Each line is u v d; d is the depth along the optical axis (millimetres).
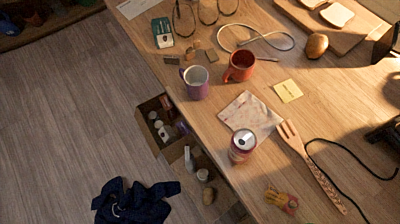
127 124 1712
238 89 779
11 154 1625
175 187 1512
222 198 1252
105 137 1671
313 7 886
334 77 793
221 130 716
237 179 653
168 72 811
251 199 631
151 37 878
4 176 1563
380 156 677
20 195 1510
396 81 784
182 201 1482
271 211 618
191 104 756
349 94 765
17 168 1583
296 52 840
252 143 538
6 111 1767
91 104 1785
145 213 1380
